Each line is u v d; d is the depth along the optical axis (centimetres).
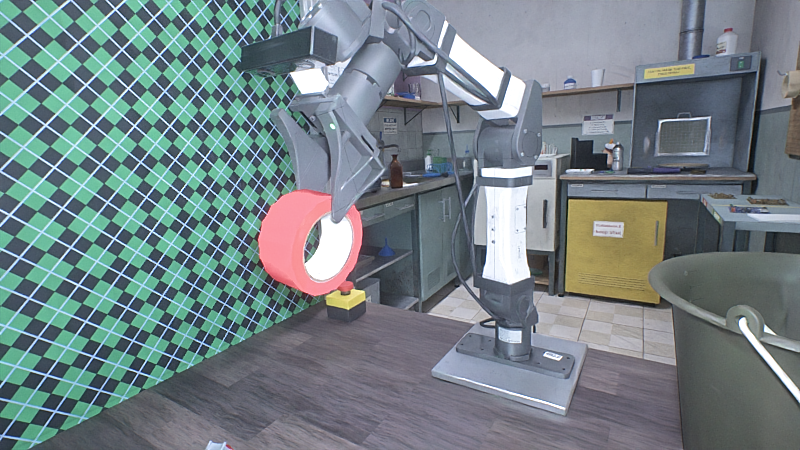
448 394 66.1
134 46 66.5
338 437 57.5
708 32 263.5
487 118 65.4
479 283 70.1
